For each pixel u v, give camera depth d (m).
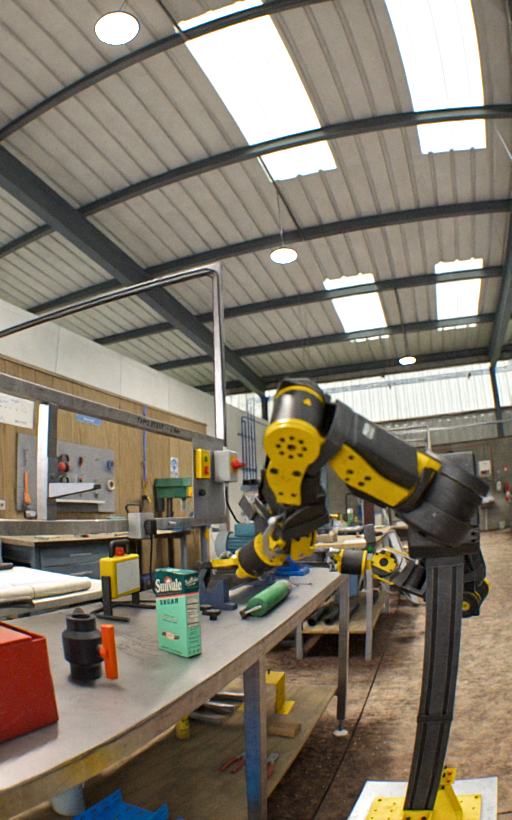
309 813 1.048
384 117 4.792
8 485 3.746
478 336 10.806
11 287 8.789
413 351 11.857
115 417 1.448
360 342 11.461
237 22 3.419
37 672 0.445
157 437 6.211
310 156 5.655
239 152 5.584
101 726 0.454
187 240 7.629
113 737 0.430
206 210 6.864
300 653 2.898
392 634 3.233
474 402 11.416
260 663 0.873
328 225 7.121
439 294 8.987
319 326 10.794
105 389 5.312
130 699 0.556
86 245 6.646
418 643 2.887
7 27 3.196
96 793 0.861
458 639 0.574
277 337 11.318
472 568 0.730
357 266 8.331
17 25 3.186
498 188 5.694
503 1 2.583
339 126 5.040
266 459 0.531
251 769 0.807
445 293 8.924
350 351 12.011
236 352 12.070
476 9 2.819
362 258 7.995
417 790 0.517
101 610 1.123
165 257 8.110
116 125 5.043
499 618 3.035
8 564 1.604
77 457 4.656
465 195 6.011
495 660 2.186
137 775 1.000
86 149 5.413
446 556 0.588
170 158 5.726
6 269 8.128
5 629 0.466
